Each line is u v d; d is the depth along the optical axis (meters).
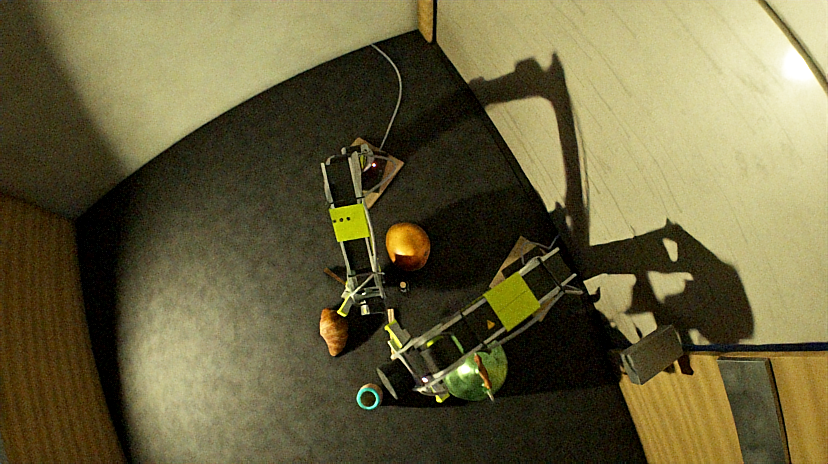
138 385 0.963
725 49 0.283
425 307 1.002
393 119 1.092
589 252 0.900
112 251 1.035
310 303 1.004
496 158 1.069
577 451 0.937
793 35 0.191
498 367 0.847
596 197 0.756
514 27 0.688
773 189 0.315
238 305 1.004
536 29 0.624
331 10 0.917
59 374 0.776
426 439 0.947
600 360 0.976
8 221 0.684
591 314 0.998
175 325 0.994
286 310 1.001
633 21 0.395
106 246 1.039
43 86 0.529
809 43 0.176
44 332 0.765
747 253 0.402
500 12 0.698
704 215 0.465
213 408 0.957
